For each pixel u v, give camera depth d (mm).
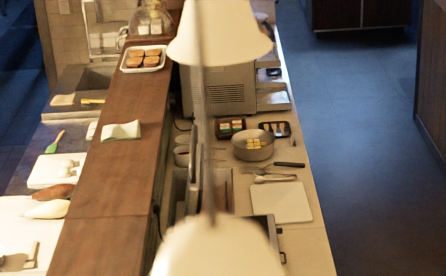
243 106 4056
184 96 4029
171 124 4061
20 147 6064
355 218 4794
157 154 2625
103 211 2296
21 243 3131
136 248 2102
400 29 8015
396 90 6635
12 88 7280
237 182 3444
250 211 3208
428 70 5508
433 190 5046
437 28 5204
